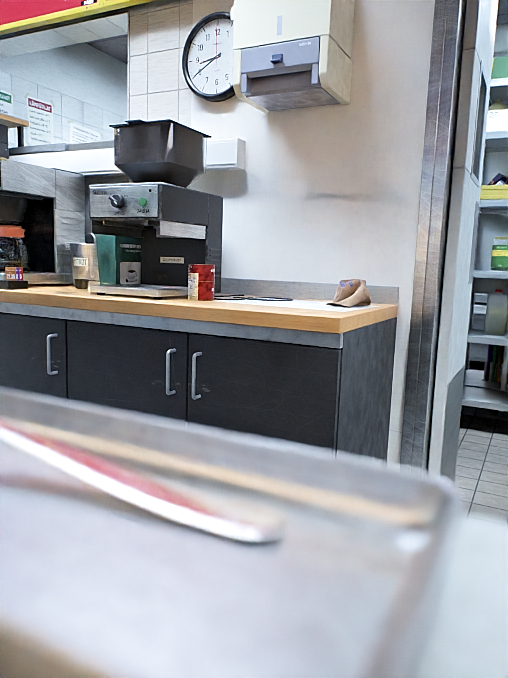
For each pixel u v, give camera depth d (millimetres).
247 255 2053
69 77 3802
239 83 1750
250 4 1702
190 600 128
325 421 1352
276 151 1955
